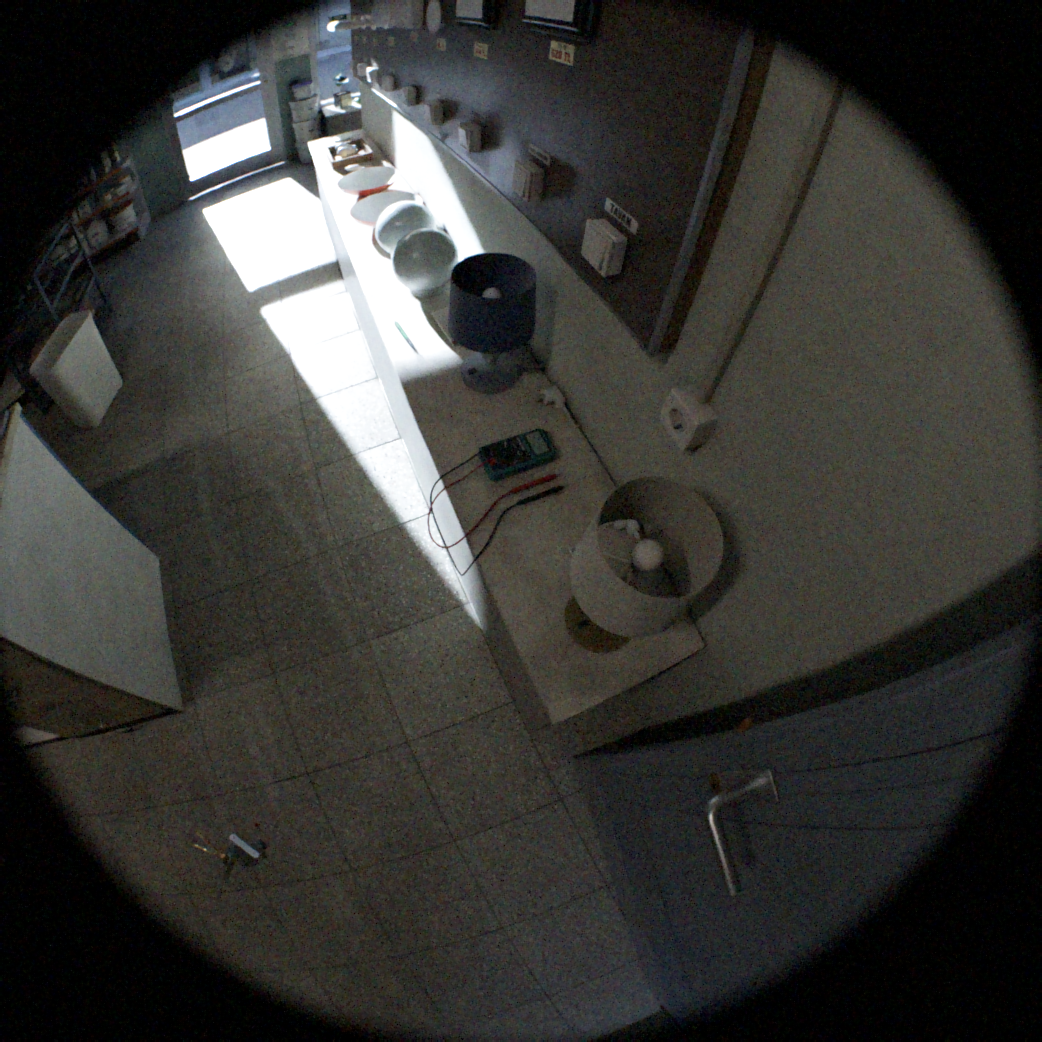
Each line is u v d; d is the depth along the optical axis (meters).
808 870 0.307
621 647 0.901
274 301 2.193
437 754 1.325
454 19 0.633
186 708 1.294
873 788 0.241
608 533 1.015
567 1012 0.892
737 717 0.871
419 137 1.380
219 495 1.668
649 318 0.667
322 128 3.063
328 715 1.350
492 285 1.060
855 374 0.420
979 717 0.154
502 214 1.072
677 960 0.673
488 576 0.958
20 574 0.663
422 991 0.918
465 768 1.311
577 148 0.619
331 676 1.408
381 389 1.927
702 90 0.356
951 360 0.294
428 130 1.146
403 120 1.462
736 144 0.393
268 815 1.171
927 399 0.339
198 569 1.527
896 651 0.454
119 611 1.117
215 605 1.474
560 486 1.045
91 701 0.908
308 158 3.099
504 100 0.721
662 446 0.852
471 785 1.287
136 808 1.079
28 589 0.683
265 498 1.674
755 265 0.491
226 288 2.265
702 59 0.322
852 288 0.376
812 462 0.531
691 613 0.942
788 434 0.556
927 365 0.324
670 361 0.737
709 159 0.413
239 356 2.005
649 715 1.329
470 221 1.279
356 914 1.047
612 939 1.046
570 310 0.973
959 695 0.173
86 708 0.929
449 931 1.048
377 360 1.795
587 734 1.376
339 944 0.979
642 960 0.954
